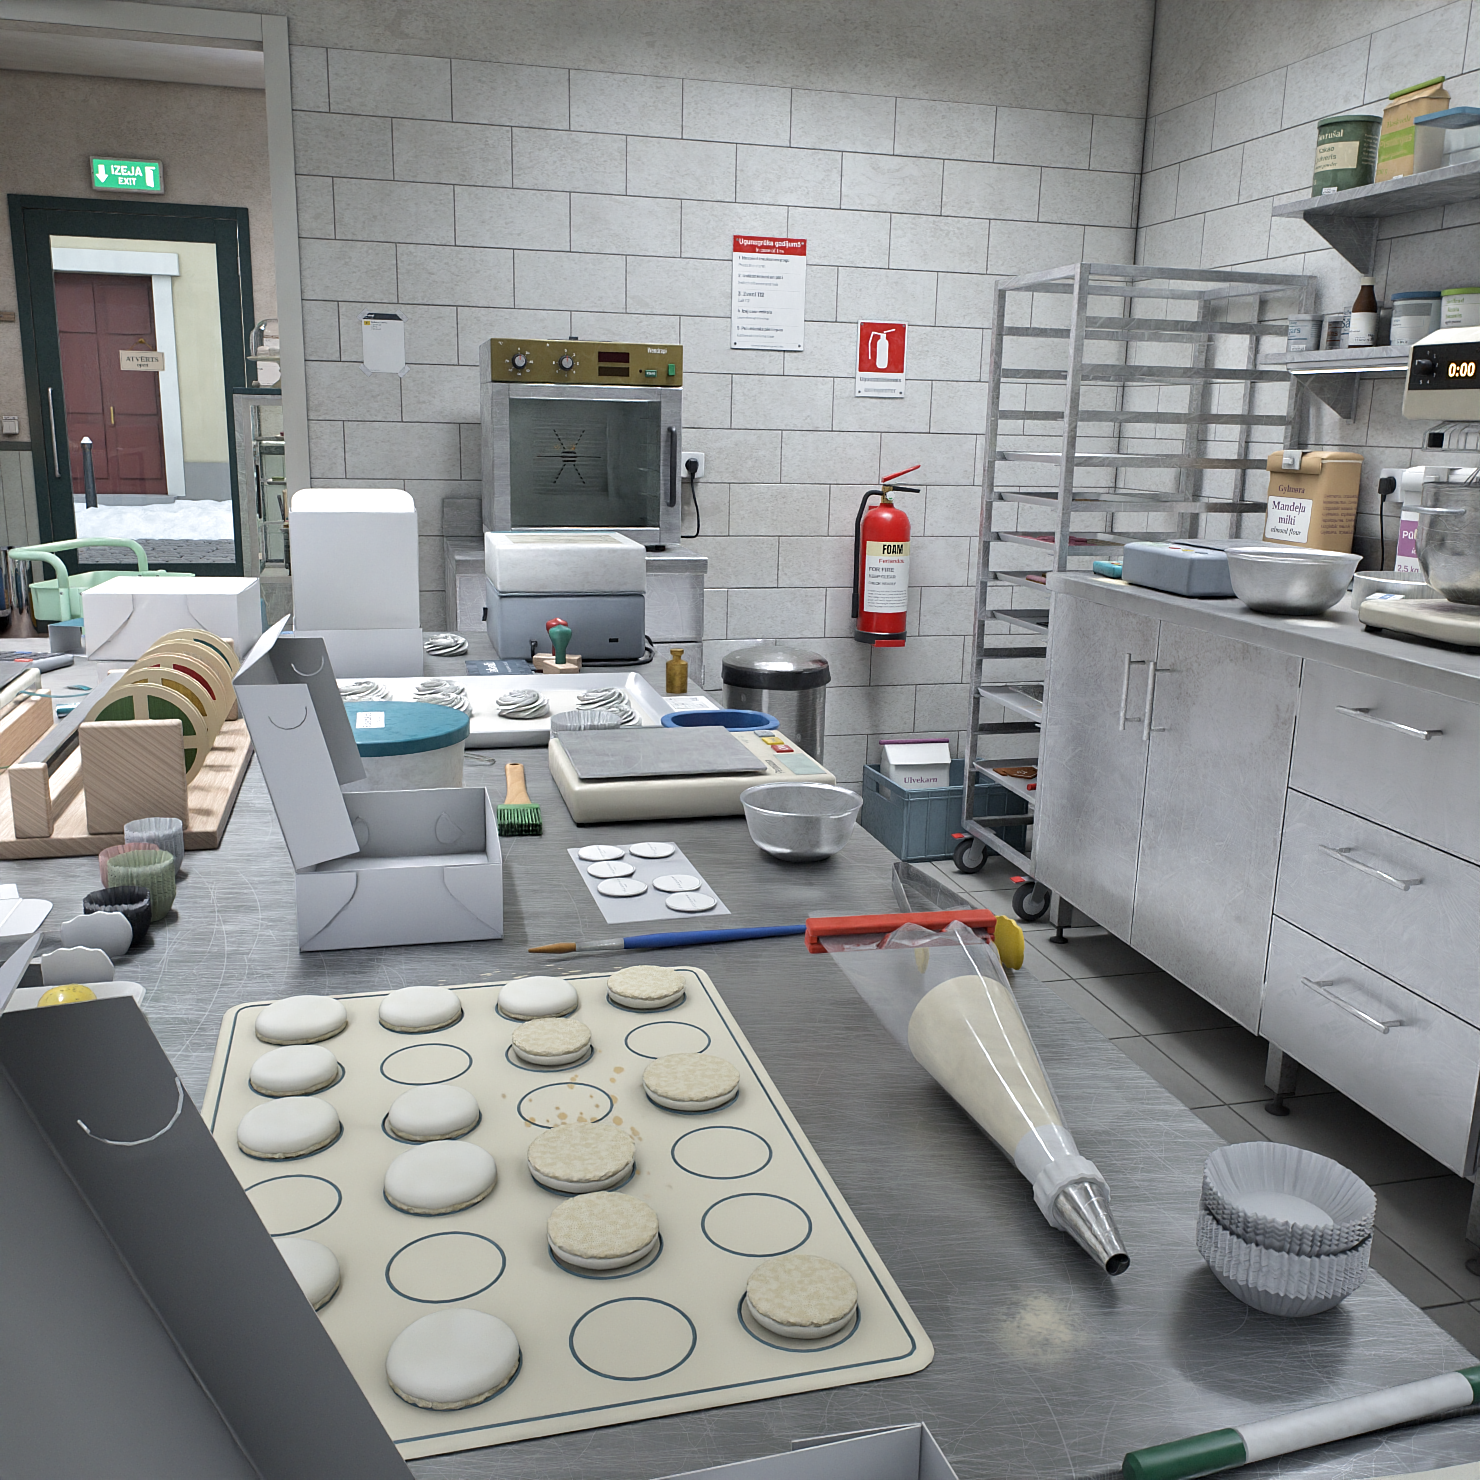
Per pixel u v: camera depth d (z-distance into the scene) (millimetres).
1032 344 4014
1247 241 3510
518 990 768
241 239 7267
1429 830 2056
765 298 3784
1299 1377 486
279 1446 324
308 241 3465
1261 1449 442
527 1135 634
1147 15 3879
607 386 3275
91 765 1002
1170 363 3871
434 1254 542
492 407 3220
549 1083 683
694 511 3875
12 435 7217
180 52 6434
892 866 986
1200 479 3750
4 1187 267
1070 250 3977
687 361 3773
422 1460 438
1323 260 3232
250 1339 316
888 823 3973
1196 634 2628
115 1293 294
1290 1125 2483
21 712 1248
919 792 3864
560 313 3660
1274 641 2350
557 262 3628
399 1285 523
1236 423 3293
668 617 3342
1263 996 2465
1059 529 3218
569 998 763
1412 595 2506
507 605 1816
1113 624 2927
